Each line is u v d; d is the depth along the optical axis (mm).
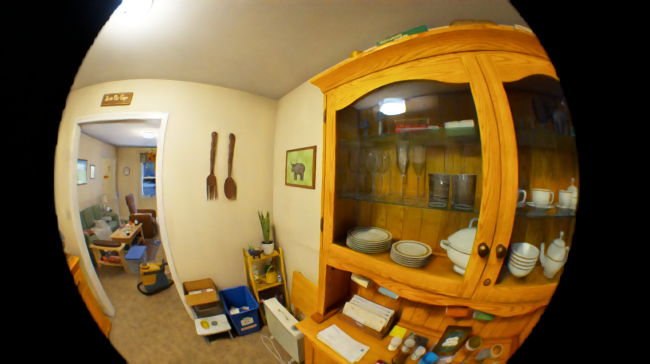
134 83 573
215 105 1198
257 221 1554
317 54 892
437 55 297
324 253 667
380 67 448
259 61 933
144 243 1988
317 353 509
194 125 1091
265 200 1613
